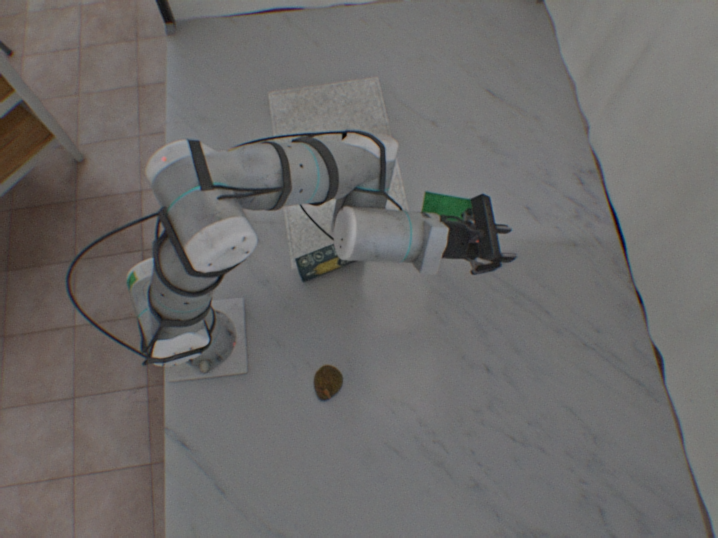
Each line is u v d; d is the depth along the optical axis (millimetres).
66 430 2197
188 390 1430
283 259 1559
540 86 1771
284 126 1712
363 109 1734
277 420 1403
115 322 2357
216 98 1755
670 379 1411
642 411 1407
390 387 1432
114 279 2426
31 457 2160
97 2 3002
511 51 1821
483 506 1329
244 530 1311
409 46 1829
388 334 1482
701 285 1261
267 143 879
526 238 1581
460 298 1517
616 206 1598
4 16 2972
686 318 1316
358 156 978
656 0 1306
